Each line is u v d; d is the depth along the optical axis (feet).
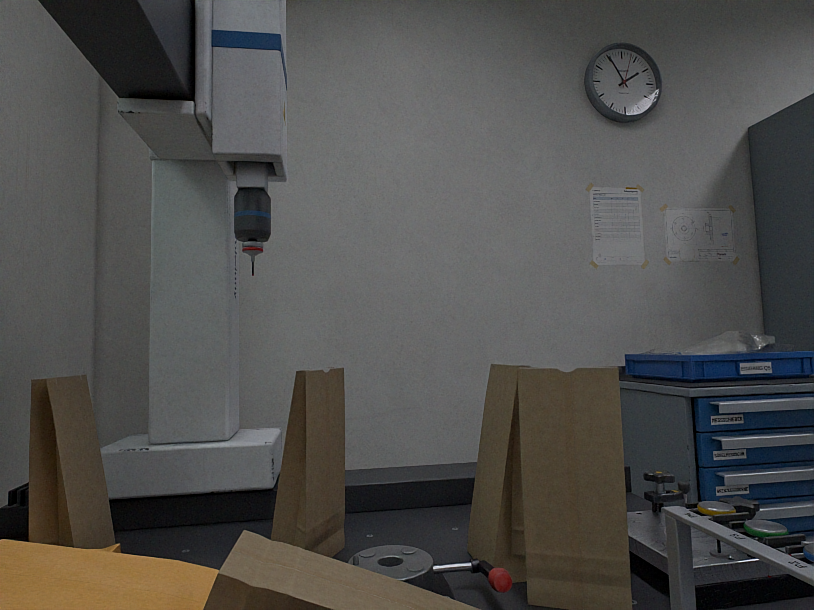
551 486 2.099
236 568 1.564
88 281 5.253
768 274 6.475
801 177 6.008
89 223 5.294
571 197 6.322
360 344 5.787
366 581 1.803
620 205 6.407
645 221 6.444
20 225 4.094
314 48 5.994
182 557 2.695
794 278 6.116
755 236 6.662
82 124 5.171
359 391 5.742
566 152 6.362
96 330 5.389
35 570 1.688
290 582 1.590
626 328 6.285
